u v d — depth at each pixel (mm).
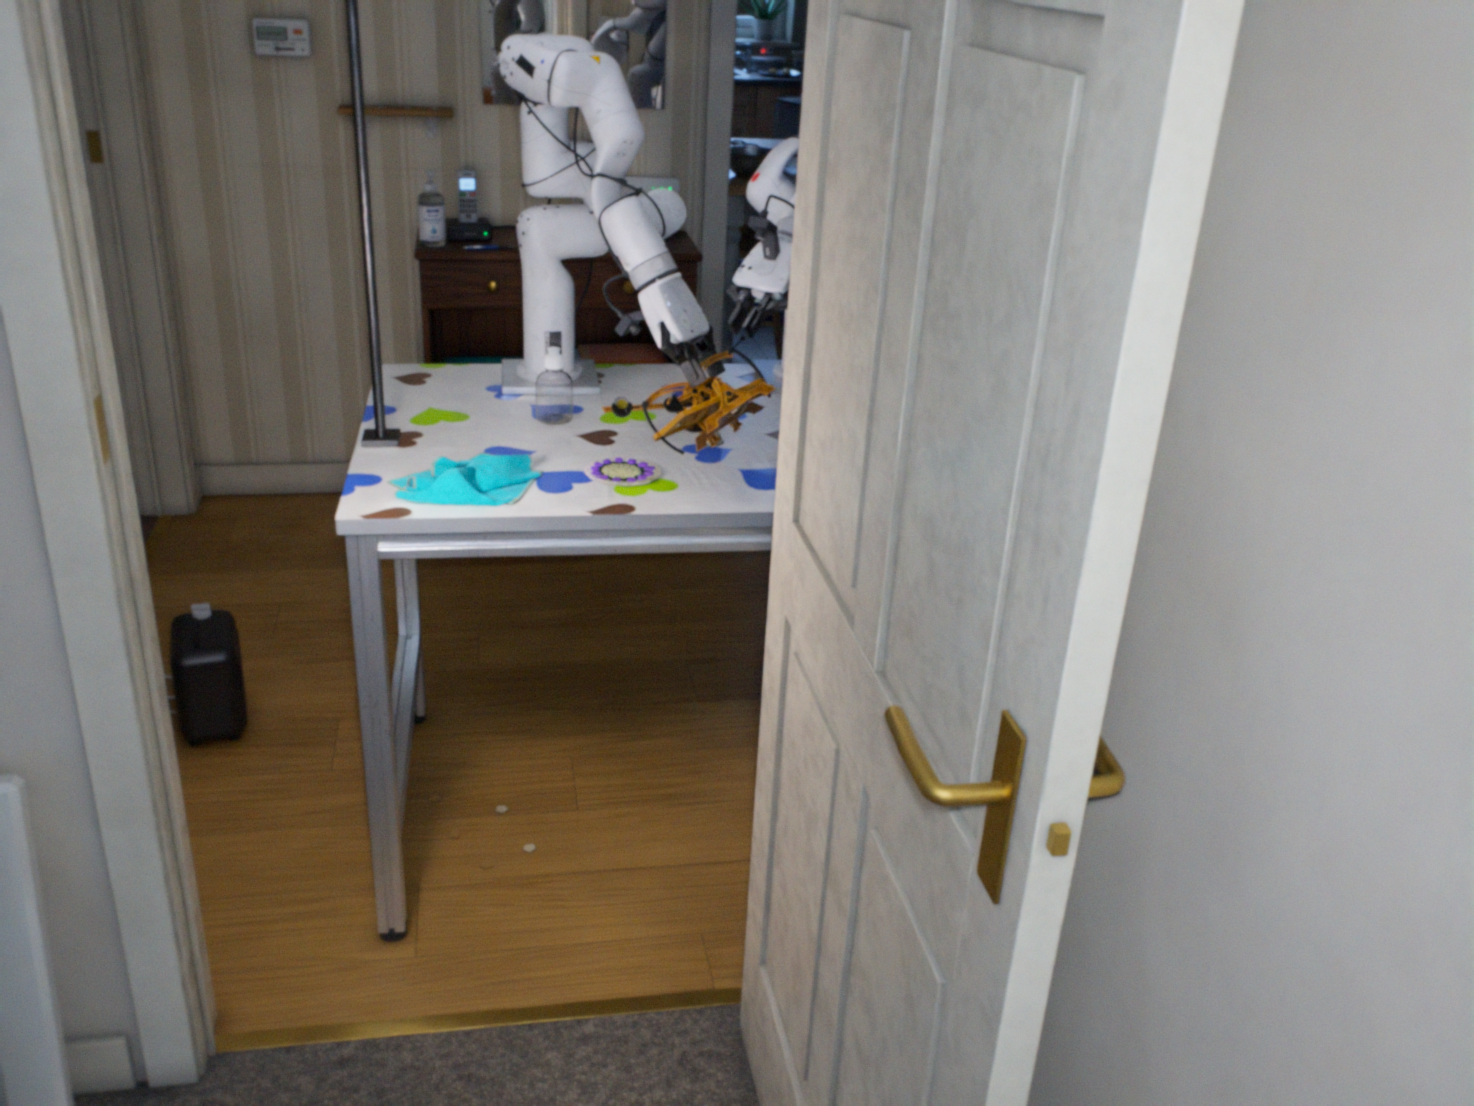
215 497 3946
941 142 1102
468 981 2198
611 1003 2164
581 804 2654
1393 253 769
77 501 1573
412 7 3498
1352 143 802
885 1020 1330
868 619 1330
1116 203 785
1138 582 1083
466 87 3606
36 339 1486
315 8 3459
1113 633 872
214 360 3801
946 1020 1165
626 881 2447
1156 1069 1081
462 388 2481
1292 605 877
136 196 3436
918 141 1132
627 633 3306
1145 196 751
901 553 1247
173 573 3486
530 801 2656
